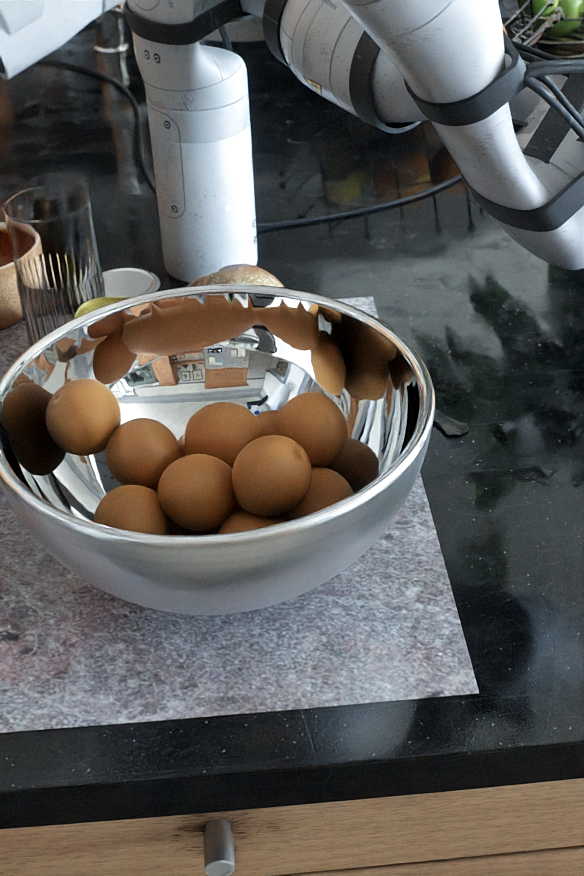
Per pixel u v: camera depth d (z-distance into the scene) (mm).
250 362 838
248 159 1048
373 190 1247
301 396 744
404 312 1038
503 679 690
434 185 1253
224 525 714
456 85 614
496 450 870
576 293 1056
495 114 632
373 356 782
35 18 433
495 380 946
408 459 654
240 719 672
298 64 845
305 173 1288
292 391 832
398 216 1194
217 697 685
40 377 767
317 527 617
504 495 828
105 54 1646
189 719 673
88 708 680
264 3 933
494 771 660
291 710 676
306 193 1246
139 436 739
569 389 932
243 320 829
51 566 781
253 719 671
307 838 744
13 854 730
